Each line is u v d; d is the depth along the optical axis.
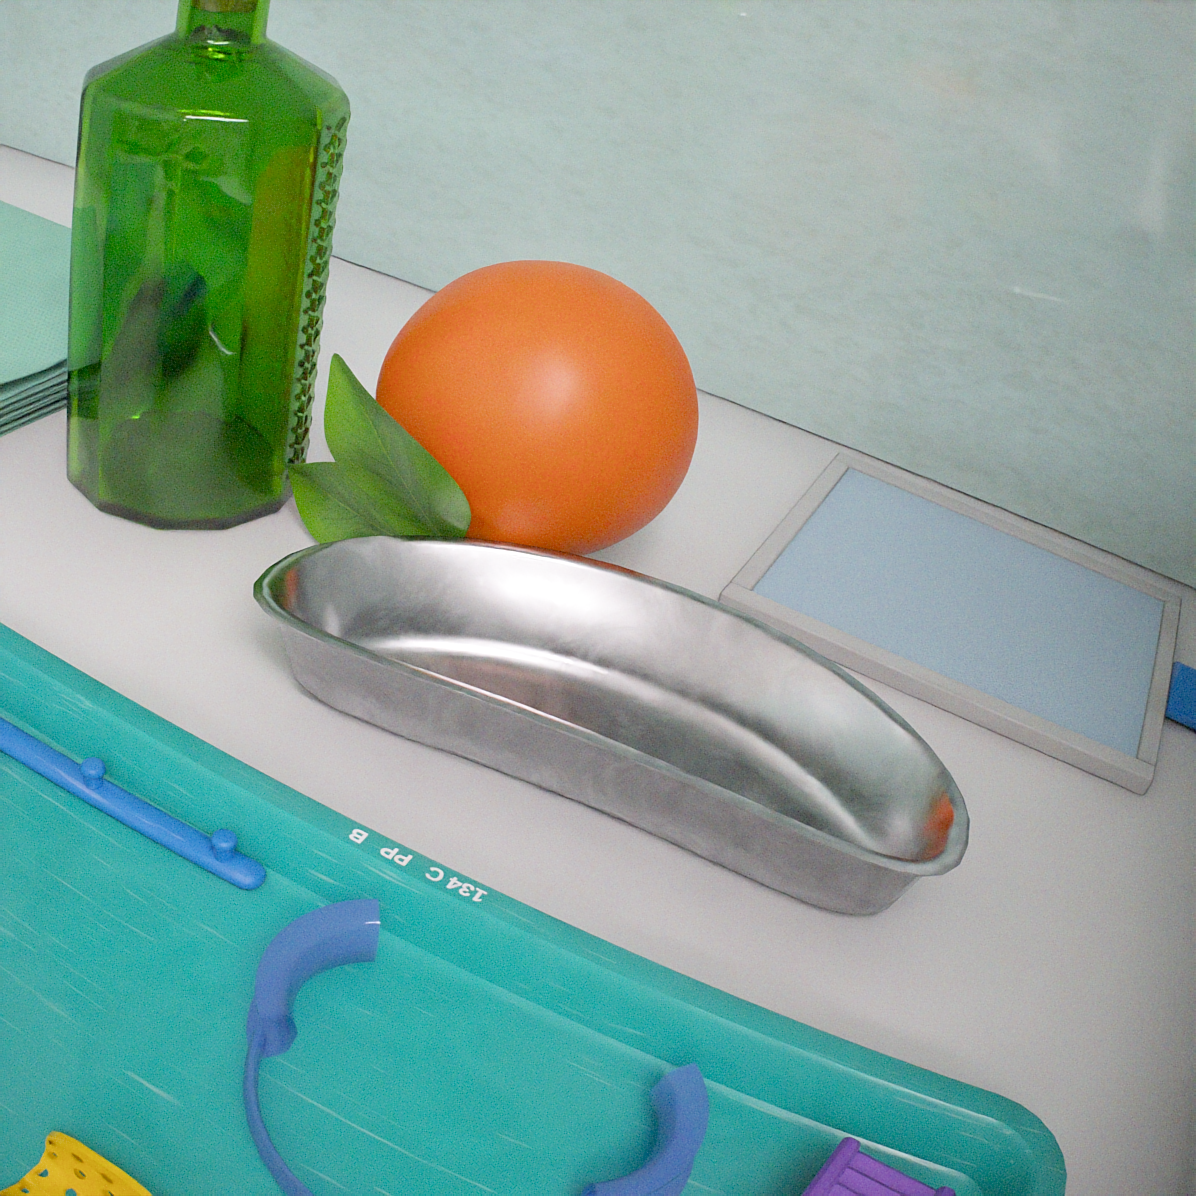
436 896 0.287
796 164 0.534
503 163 0.598
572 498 0.384
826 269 0.545
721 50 0.530
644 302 0.407
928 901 0.335
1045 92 0.471
